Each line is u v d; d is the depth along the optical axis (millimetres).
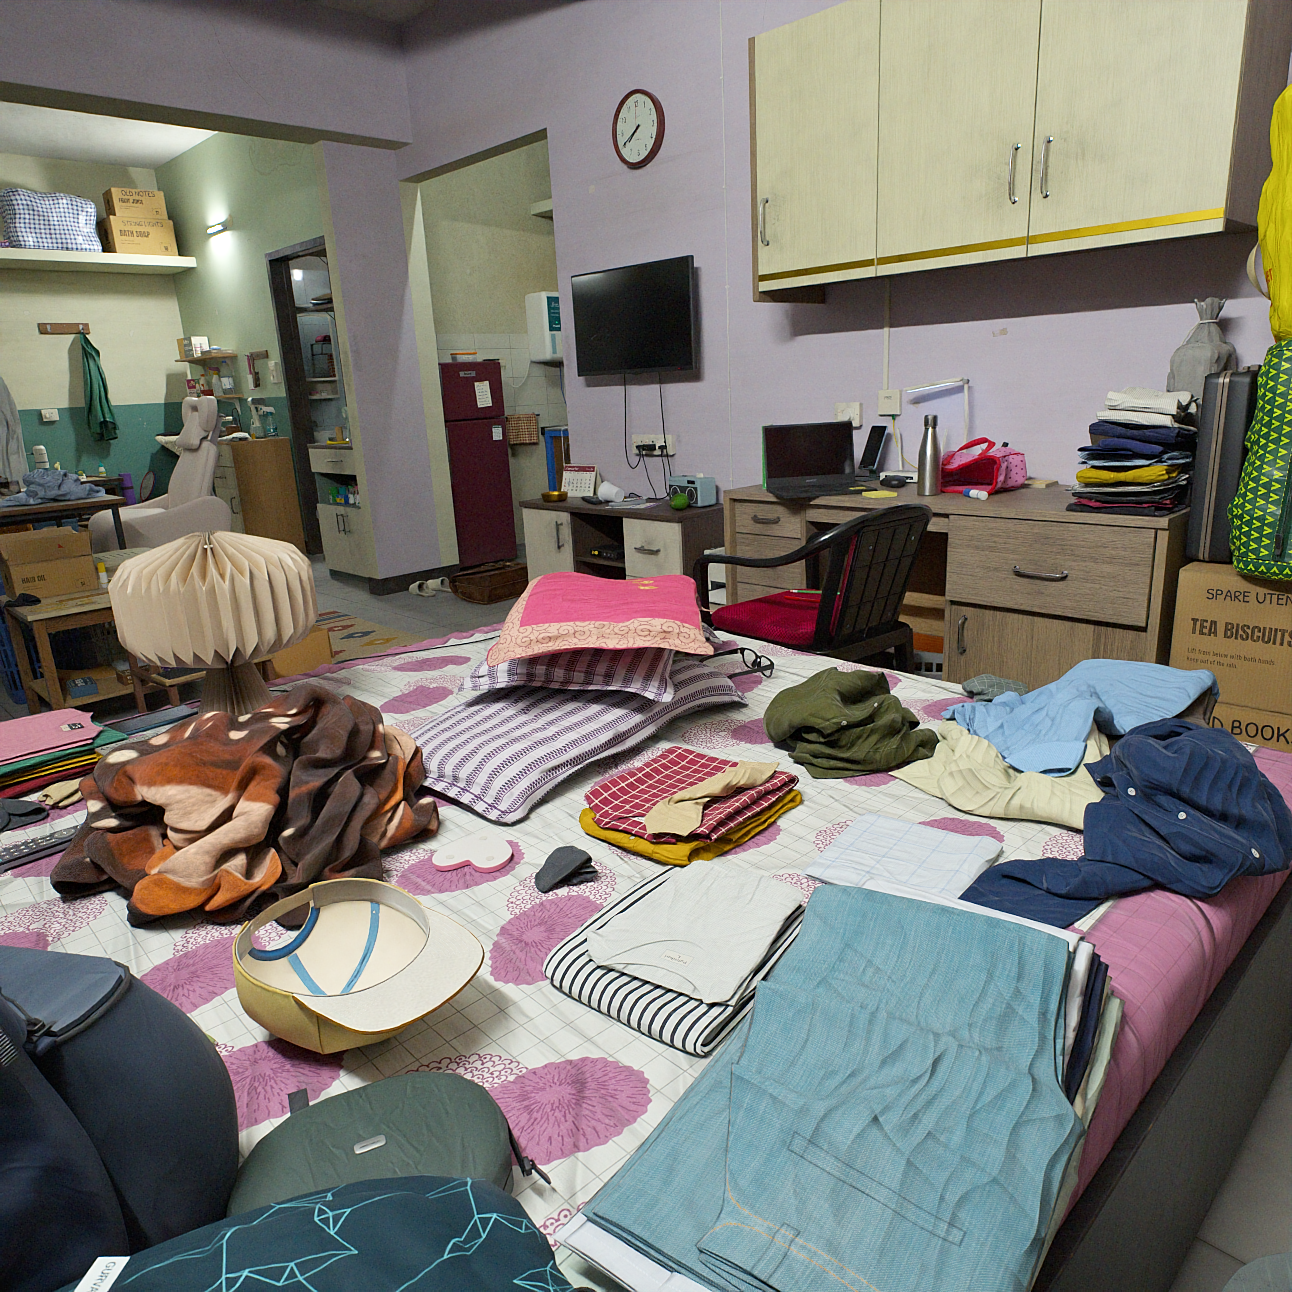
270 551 1720
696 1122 737
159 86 4056
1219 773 1165
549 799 1480
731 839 1289
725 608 2723
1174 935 1064
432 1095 787
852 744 1522
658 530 3735
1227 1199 1291
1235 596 2146
